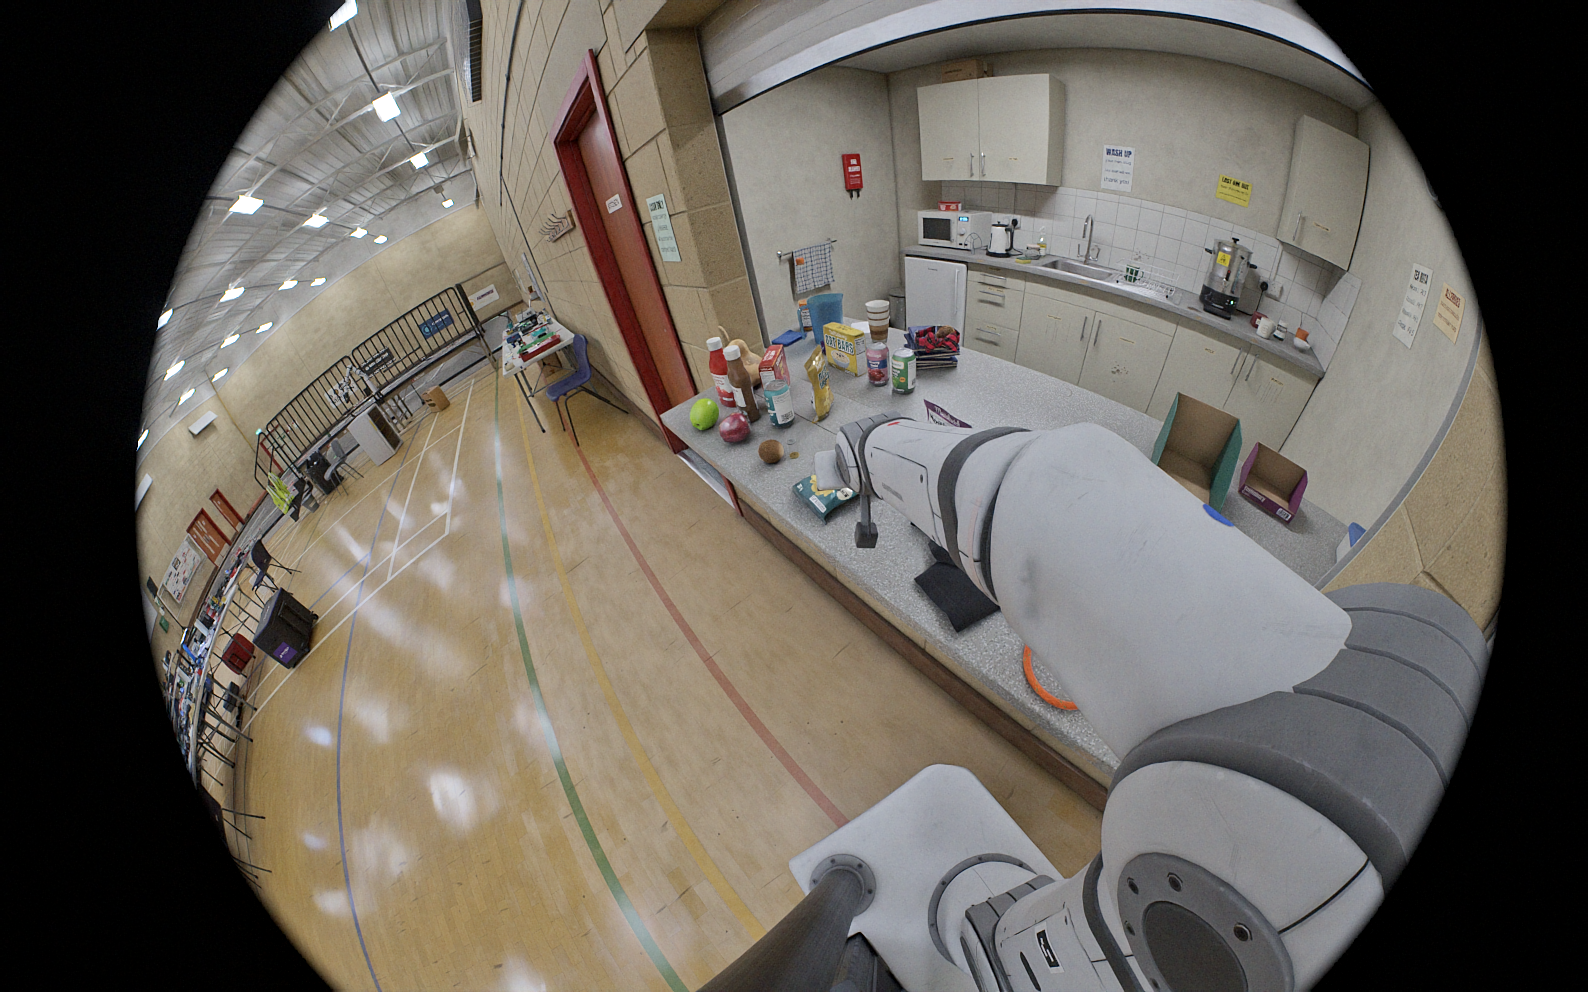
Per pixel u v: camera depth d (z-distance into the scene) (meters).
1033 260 2.150
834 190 2.505
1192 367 1.589
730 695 1.378
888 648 1.442
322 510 3.569
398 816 0.906
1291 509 0.524
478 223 12.170
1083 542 0.088
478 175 6.731
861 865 0.392
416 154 4.847
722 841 0.998
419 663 1.542
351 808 0.851
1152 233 1.672
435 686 1.437
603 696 1.405
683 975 0.668
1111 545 0.082
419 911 0.616
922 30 0.339
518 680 1.469
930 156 2.197
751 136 1.895
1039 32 1.112
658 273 1.173
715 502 2.178
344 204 5.359
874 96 2.203
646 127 0.712
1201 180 1.239
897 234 3.155
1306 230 0.802
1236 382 1.412
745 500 1.897
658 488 2.349
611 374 3.153
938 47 1.539
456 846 0.880
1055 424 0.851
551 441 3.113
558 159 1.241
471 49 1.217
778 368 0.994
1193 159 1.195
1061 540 0.094
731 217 0.915
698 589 1.759
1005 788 1.008
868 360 1.021
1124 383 1.986
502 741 1.248
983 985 0.177
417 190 8.688
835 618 1.568
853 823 0.442
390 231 9.232
